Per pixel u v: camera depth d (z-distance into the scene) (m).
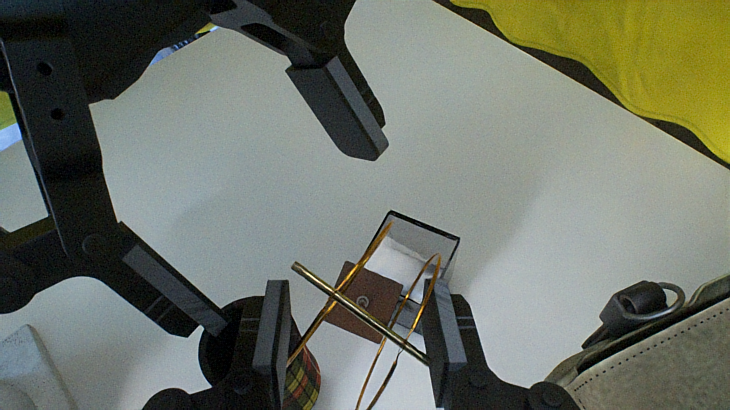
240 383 0.127
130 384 0.479
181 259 0.555
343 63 0.150
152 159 0.640
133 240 0.121
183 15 0.115
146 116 0.685
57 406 0.454
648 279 0.514
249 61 0.739
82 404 0.470
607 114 0.646
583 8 0.641
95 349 0.501
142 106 0.697
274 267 0.544
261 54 0.747
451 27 0.761
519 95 0.672
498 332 0.491
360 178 0.606
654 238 0.541
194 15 0.118
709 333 0.200
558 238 0.547
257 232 0.570
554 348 0.479
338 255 0.548
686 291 0.504
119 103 0.703
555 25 0.679
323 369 0.479
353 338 0.495
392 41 0.748
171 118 0.680
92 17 0.104
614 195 0.575
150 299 0.126
